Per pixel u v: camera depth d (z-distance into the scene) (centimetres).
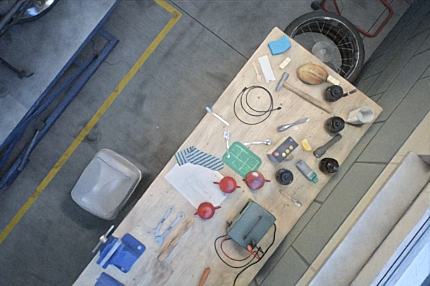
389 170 106.1
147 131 235.2
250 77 145.7
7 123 190.2
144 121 235.4
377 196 97.8
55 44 191.2
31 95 190.5
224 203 144.5
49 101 216.7
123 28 236.8
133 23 236.9
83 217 233.8
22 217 233.8
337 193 128.7
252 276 143.8
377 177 110.2
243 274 143.8
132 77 236.1
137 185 190.7
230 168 144.8
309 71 138.5
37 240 233.4
